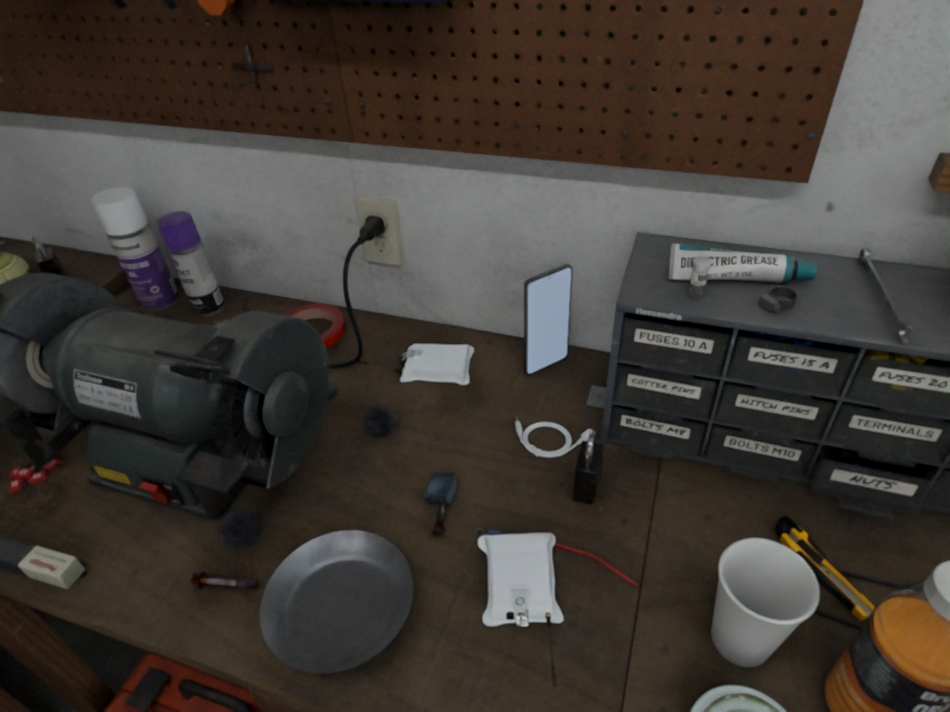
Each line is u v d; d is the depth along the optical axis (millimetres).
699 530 699
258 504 755
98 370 675
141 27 832
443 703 574
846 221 720
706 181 743
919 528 688
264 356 639
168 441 725
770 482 745
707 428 737
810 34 600
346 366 944
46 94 958
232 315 1059
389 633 608
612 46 662
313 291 1074
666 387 716
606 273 866
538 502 738
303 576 664
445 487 734
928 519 696
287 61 794
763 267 666
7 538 705
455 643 616
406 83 761
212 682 1087
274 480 696
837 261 709
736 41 626
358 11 726
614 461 780
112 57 879
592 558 679
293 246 1023
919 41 597
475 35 700
